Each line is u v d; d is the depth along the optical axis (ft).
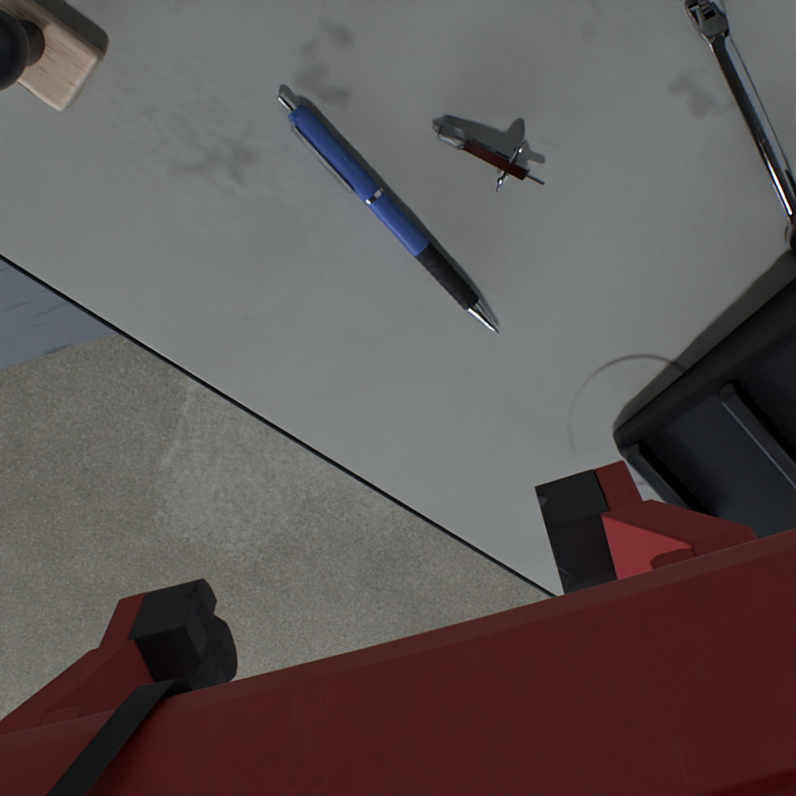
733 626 0.351
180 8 1.459
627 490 0.519
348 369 1.652
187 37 1.473
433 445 1.697
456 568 5.220
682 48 1.481
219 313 1.619
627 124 1.520
